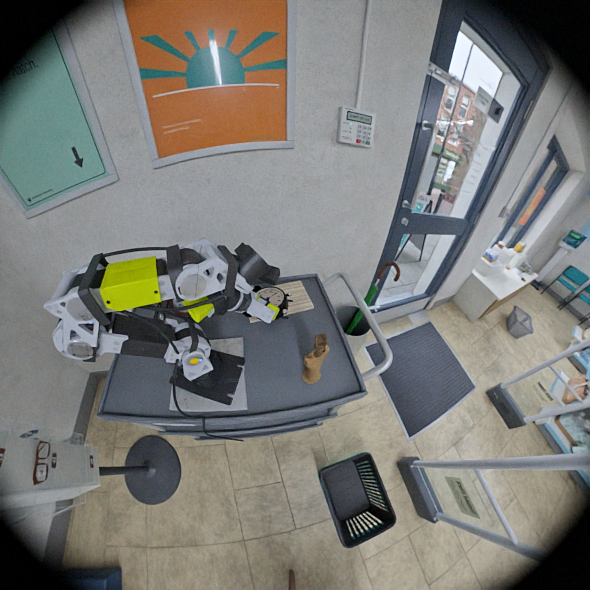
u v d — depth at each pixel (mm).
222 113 363
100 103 223
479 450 745
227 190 552
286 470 843
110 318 173
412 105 410
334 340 515
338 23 219
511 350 1286
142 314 561
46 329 613
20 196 247
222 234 666
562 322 1498
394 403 1112
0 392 346
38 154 216
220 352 458
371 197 698
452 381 1165
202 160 452
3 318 429
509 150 568
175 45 196
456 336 1488
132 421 317
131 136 318
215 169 487
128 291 174
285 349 495
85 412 835
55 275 473
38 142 199
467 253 1224
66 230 397
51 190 293
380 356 1395
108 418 295
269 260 816
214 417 358
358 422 1048
